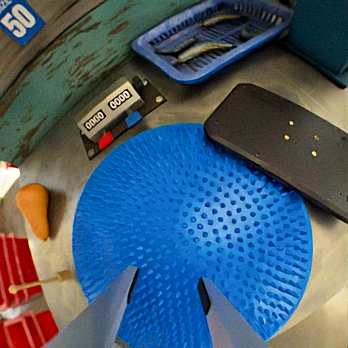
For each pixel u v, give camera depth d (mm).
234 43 277
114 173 218
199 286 105
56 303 227
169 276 146
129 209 184
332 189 128
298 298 120
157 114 277
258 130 170
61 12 195
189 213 163
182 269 141
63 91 321
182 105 268
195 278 140
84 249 192
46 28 202
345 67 175
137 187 192
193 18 306
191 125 217
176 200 171
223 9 310
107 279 167
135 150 223
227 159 180
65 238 261
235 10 302
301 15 170
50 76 276
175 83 288
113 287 78
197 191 170
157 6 270
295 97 213
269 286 126
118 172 215
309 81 212
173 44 323
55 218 282
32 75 250
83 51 277
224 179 169
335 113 186
